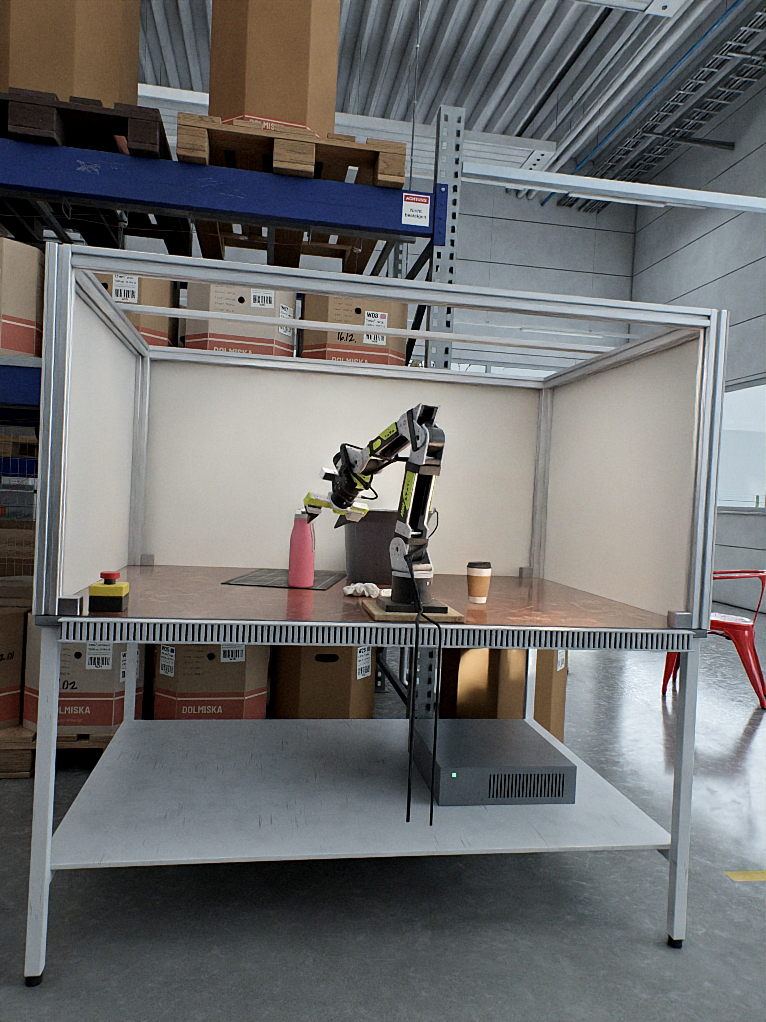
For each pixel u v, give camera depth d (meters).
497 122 9.339
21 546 4.838
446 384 2.597
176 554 2.461
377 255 10.022
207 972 1.523
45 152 2.460
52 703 1.450
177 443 2.451
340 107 9.396
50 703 1.449
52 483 1.437
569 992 1.519
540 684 2.804
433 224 2.685
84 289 1.631
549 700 2.814
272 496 2.508
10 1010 1.396
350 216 2.633
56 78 2.599
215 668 2.572
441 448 1.629
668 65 8.122
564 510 2.480
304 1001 1.451
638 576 1.980
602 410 2.236
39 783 1.451
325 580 2.220
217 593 1.847
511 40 7.896
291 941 1.639
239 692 2.591
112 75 2.708
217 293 2.597
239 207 2.568
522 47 7.791
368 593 1.905
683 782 1.681
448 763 1.877
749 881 2.018
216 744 2.219
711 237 8.791
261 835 1.649
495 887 1.909
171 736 2.272
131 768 2.002
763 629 6.503
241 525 2.494
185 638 1.452
